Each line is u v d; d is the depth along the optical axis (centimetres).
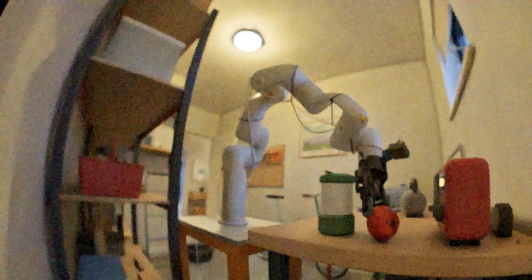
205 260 212.6
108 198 36.6
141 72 43.9
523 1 13.0
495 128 43.8
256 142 75.6
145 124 89.0
